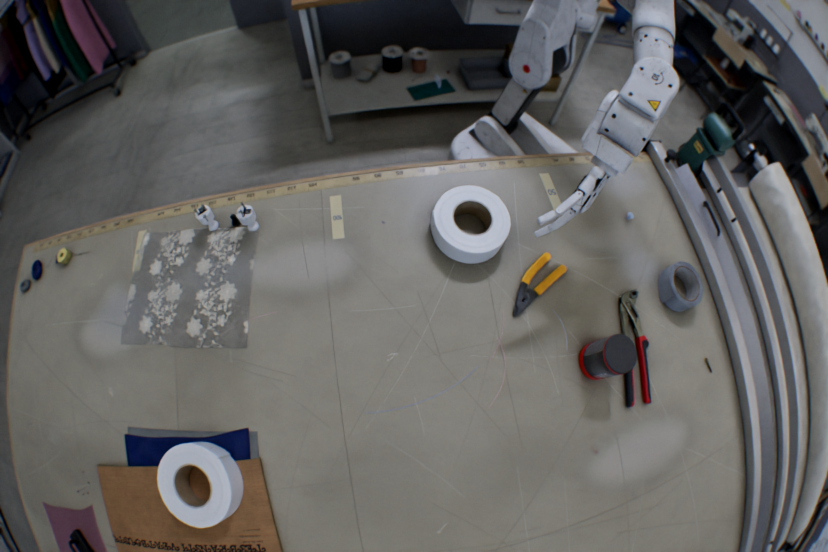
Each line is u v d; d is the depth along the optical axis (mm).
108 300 653
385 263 696
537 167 797
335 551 484
